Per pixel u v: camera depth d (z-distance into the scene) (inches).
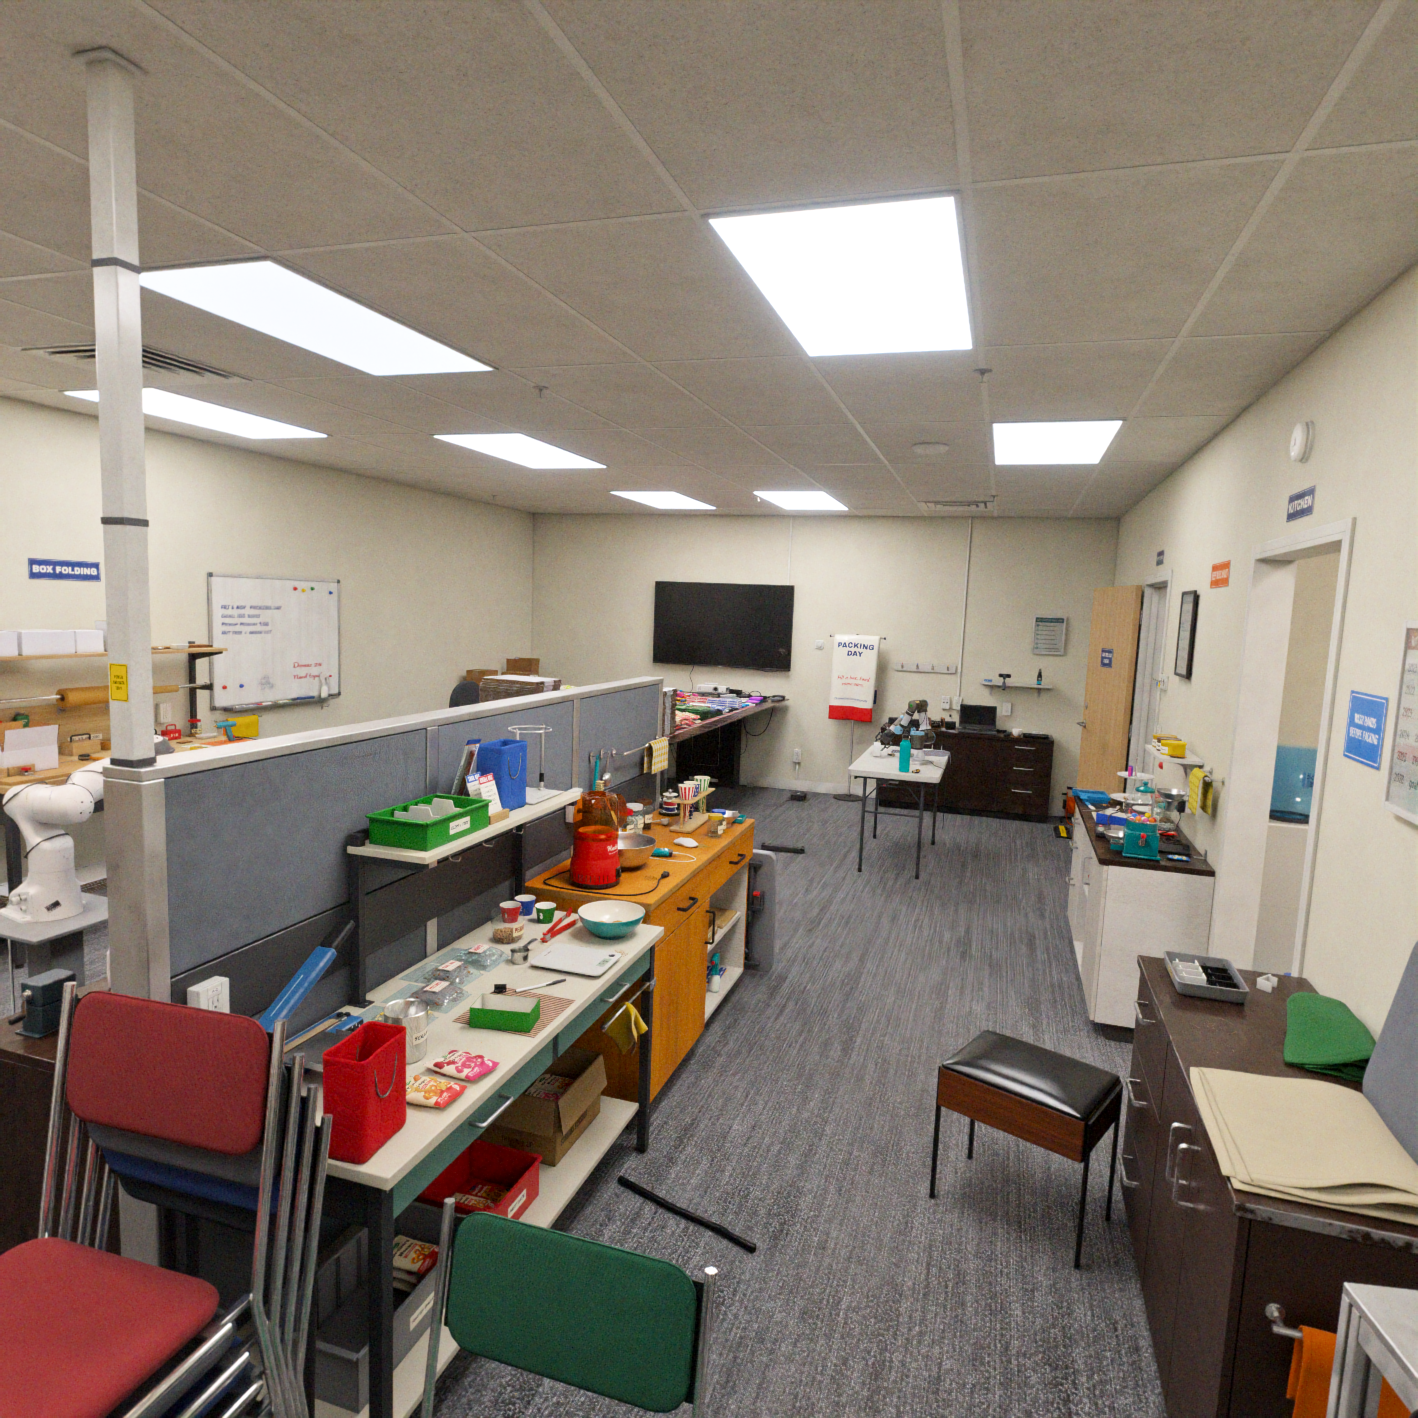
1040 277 95.79
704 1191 110.69
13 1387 46.86
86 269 104.66
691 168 74.89
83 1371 48.00
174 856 70.38
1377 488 93.09
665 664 370.24
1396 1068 71.06
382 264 99.56
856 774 242.67
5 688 184.01
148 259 100.86
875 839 285.45
